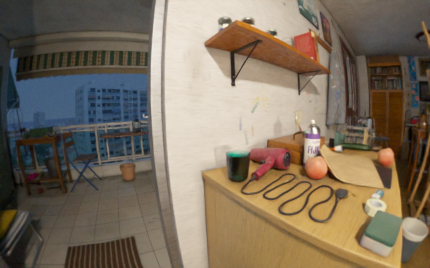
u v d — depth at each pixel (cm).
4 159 83.9
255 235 36.4
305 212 29.2
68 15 126.0
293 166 58.6
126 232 109.1
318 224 24.4
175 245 61.8
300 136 78.5
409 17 78.4
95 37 193.3
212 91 60.9
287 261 26.9
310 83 108.9
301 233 24.0
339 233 20.1
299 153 58.9
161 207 57.8
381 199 24.6
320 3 136.1
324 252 20.0
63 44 170.1
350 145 72.0
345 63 198.9
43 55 152.4
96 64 212.1
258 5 73.1
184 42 52.8
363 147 66.0
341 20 163.9
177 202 55.8
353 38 205.0
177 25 50.6
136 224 122.4
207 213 59.6
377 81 240.5
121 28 203.9
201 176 60.9
